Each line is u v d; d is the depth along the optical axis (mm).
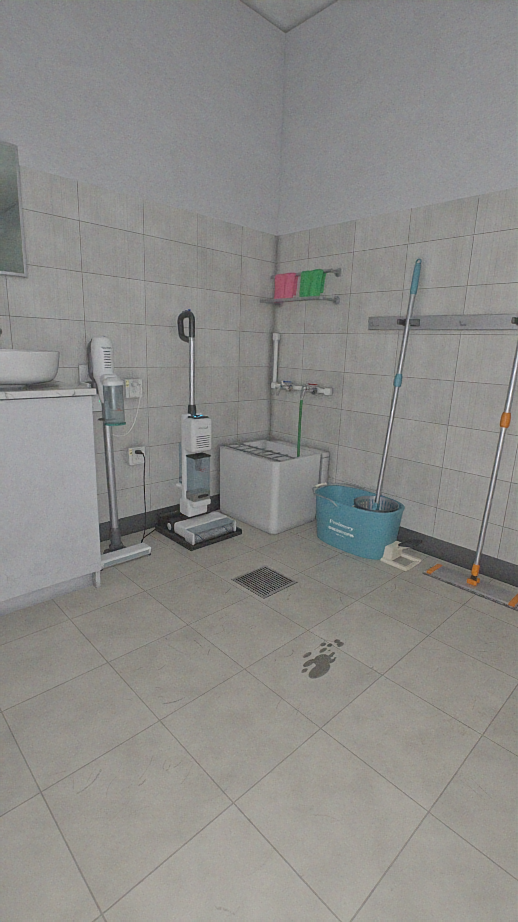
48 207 1770
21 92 1633
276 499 2338
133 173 1975
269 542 2295
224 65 2167
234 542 2280
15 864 838
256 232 2504
